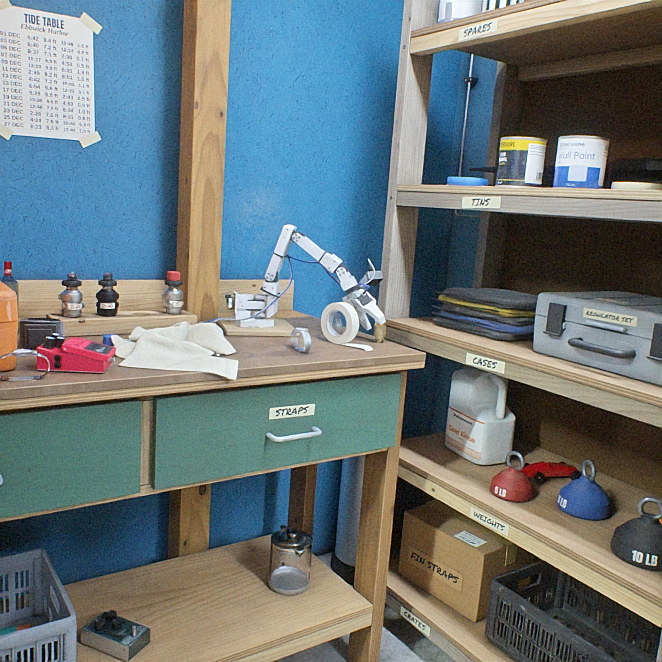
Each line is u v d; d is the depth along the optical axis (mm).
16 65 1525
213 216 1714
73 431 1156
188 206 1688
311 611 1643
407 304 1911
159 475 1264
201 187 1681
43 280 1635
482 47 1778
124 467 1222
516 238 2056
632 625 1676
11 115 1539
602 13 1296
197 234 1699
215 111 1663
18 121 1549
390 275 1855
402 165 1804
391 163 1820
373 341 1644
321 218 2066
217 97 1659
